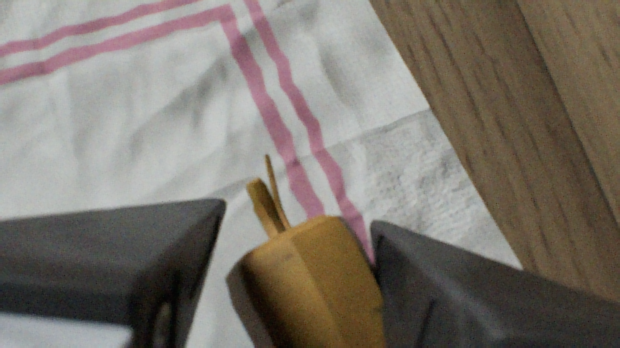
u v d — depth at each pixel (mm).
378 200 118
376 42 135
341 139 123
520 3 143
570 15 123
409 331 65
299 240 80
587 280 116
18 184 111
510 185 123
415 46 137
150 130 119
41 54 123
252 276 80
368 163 121
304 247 80
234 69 127
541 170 126
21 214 108
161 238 55
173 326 59
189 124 120
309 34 134
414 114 127
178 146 118
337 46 133
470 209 119
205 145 119
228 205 114
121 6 132
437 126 127
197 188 114
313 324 77
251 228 112
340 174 119
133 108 121
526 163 126
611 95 114
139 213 69
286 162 119
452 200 119
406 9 141
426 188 120
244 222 112
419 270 65
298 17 135
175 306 58
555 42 131
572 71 126
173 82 124
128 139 117
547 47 134
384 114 127
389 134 125
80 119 118
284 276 78
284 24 134
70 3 131
